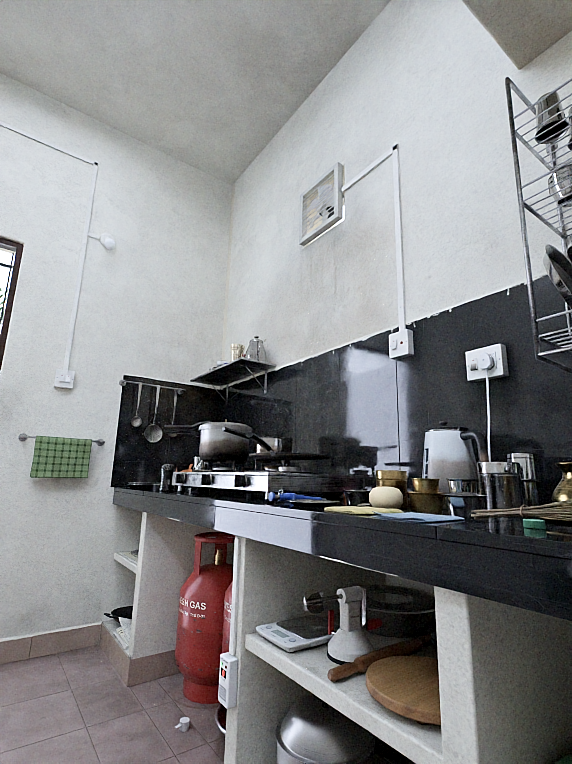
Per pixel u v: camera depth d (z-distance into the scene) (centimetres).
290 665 93.1
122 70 223.6
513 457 100.7
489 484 89.8
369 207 178.7
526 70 128.6
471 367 123.7
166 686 169.4
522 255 120.7
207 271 283.7
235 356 226.6
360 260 178.3
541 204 118.4
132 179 262.3
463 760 58.5
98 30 204.0
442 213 146.5
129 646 175.4
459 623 61.8
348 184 191.2
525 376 114.5
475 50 145.6
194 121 254.1
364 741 96.1
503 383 119.2
